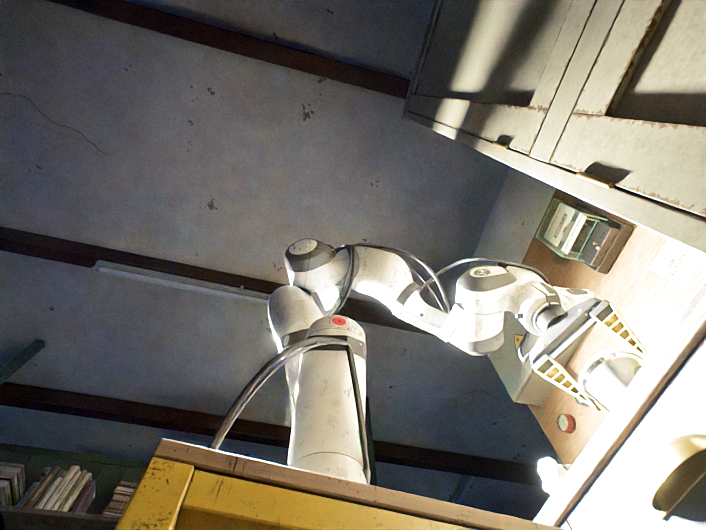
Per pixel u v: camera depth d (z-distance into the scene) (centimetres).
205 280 277.8
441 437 371.5
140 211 271.2
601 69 40.9
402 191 269.4
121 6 207.7
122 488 204.8
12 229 273.1
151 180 262.2
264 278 295.4
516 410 358.9
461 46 93.9
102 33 225.8
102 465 236.0
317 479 30.0
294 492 28.6
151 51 230.1
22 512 182.7
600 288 110.1
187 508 25.3
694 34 32.1
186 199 268.3
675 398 39.4
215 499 26.2
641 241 100.1
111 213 271.3
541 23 57.4
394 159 260.1
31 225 273.7
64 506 192.1
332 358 60.3
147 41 227.9
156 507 24.4
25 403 322.2
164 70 234.5
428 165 262.2
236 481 27.8
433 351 328.0
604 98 39.5
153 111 244.0
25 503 190.4
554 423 116.7
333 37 229.1
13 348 317.4
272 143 253.9
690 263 86.6
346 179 265.1
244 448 372.0
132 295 299.1
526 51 60.1
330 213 275.0
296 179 264.3
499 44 71.2
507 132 58.9
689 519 36.1
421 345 325.0
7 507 183.1
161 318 308.5
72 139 250.0
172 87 238.5
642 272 97.9
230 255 286.8
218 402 346.8
